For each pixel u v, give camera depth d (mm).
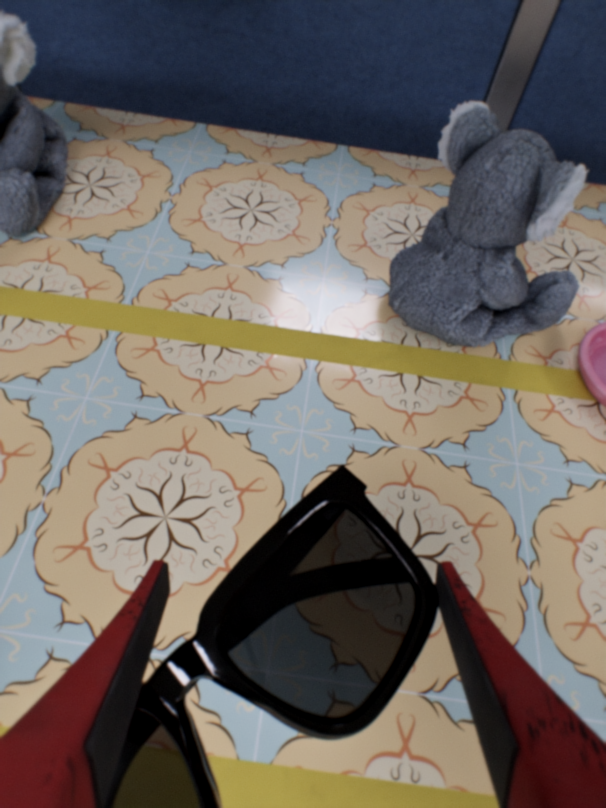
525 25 774
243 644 148
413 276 539
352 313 583
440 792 354
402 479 478
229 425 493
